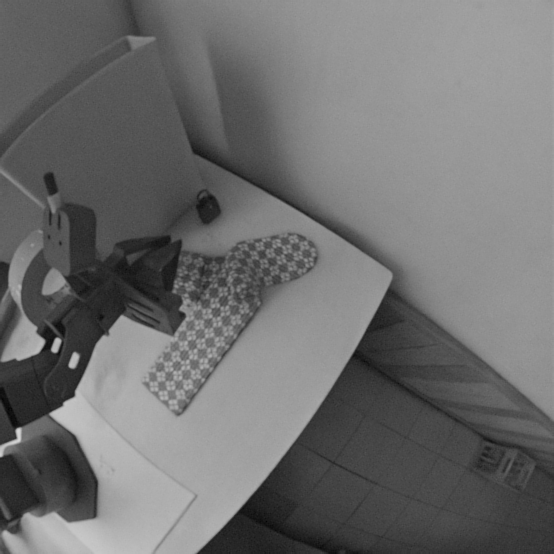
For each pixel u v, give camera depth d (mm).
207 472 254
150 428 269
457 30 94
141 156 232
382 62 160
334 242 364
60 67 179
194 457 261
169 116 223
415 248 346
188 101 363
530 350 298
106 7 163
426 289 408
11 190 219
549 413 366
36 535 163
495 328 339
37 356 131
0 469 118
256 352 311
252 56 225
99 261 219
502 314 302
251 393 293
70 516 184
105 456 246
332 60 185
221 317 318
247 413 285
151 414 276
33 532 164
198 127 420
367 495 921
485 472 800
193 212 374
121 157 210
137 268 259
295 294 337
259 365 306
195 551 204
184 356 300
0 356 271
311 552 664
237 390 294
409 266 392
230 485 250
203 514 230
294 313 329
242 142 391
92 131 160
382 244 395
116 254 228
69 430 249
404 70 154
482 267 273
